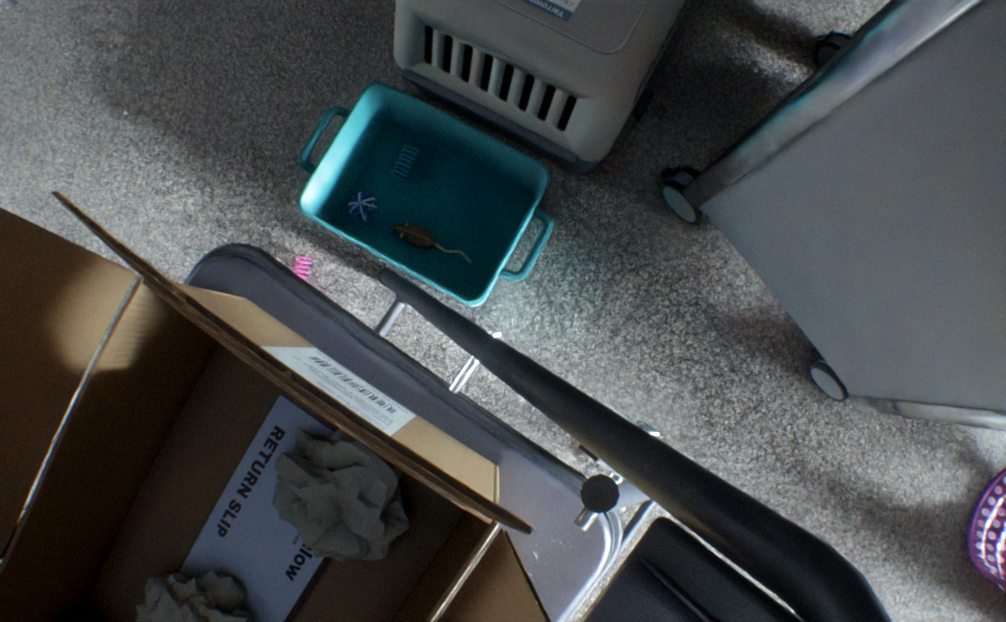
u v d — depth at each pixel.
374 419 0.338
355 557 0.398
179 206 0.902
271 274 0.457
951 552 0.883
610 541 0.441
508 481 0.438
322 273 0.899
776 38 0.933
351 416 0.191
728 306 0.904
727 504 0.199
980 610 0.877
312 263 0.899
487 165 0.888
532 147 0.872
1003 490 0.874
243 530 0.424
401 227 0.876
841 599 0.145
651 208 0.911
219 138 0.909
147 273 0.192
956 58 0.310
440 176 0.905
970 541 0.844
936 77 0.335
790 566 0.164
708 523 0.201
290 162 0.908
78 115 0.910
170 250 0.897
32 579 0.319
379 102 0.835
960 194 0.387
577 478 0.456
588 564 0.435
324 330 0.443
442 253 0.898
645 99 0.766
